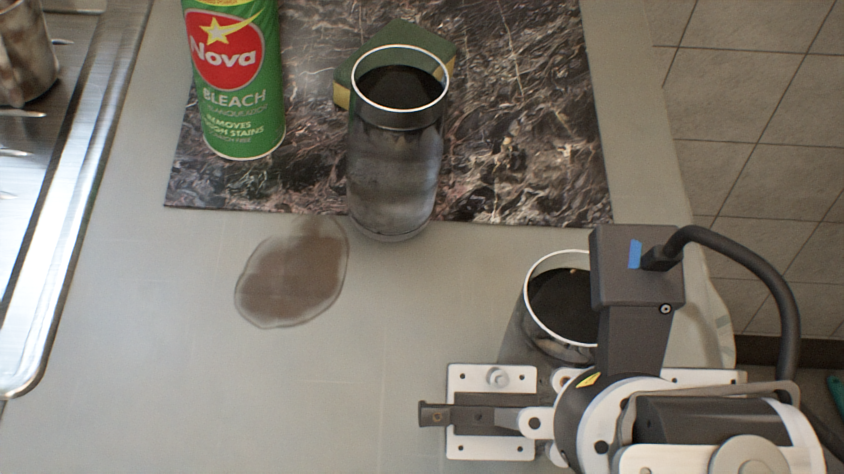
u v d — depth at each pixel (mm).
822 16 991
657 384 356
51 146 714
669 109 1113
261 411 575
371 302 629
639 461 276
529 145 721
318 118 732
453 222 674
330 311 623
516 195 688
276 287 633
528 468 557
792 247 1326
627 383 356
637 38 809
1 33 676
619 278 371
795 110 1105
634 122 744
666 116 750
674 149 727
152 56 775
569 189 694
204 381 587
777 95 1087
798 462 277
